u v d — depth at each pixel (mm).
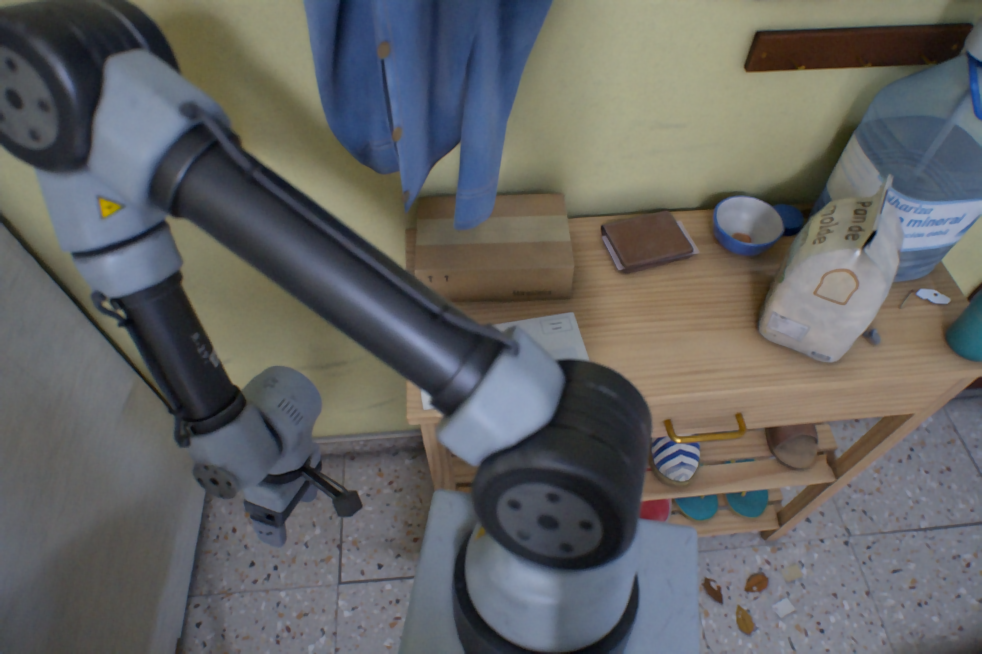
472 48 595
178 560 1309
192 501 1398
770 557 1438
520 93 793
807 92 827
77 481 993
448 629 605
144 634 1152
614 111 827
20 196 854
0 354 846
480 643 551
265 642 1341
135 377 1196
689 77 794
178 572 1304
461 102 662
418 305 454
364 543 1464
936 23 758
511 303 867
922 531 1468
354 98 728
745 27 743
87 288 1019
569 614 500
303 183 882
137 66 424
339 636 1348
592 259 912
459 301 865
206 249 971
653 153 891
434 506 676
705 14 726
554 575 497
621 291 878
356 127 749
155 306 534
